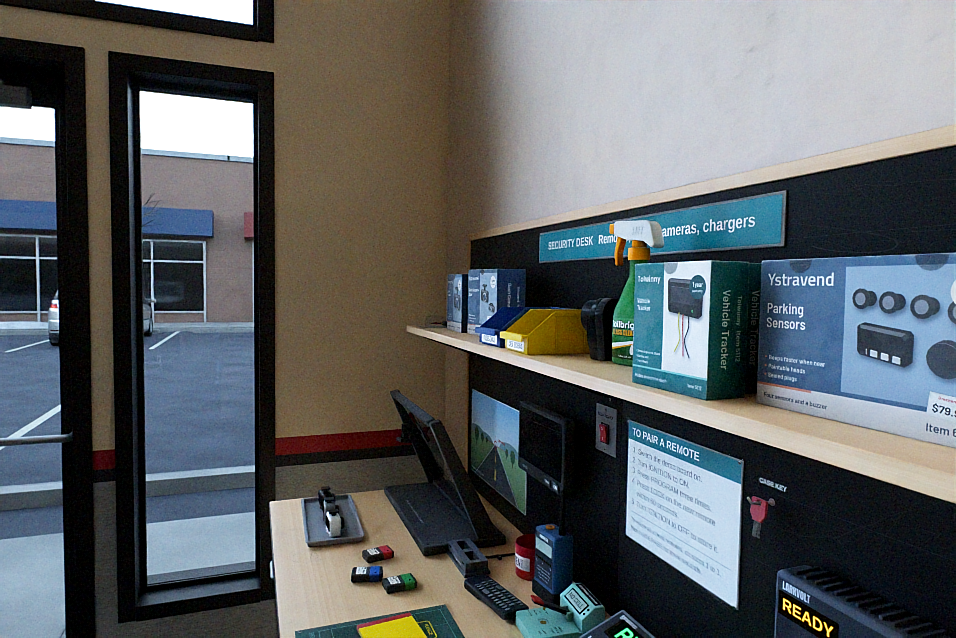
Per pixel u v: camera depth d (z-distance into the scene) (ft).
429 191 7.156
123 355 6.099
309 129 6.646
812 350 1.894
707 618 2.952
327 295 6.809
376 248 6.973
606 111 3.976
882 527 2.127
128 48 6.006
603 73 4.007
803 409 1.922
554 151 4.663
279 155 6.552
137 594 6.368
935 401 1.561
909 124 2.143
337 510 4.907
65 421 6.488
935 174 1.956
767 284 2.047
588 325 3.285
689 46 3.218
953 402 1.522
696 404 2.064
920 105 2.107
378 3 6.833
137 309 6.415
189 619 6.485
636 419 3.492
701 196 2.977
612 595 3.735
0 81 6.006
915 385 1.608
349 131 6.797
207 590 6.621
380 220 6.972
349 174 6.822
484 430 5.764
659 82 3.457
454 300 5.253
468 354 6.201
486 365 5.737
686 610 3.095
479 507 4.686
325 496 5.364
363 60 6.809
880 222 2.128
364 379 7.006
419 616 3.712
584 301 4.033
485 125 6.041
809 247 2.400
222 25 6.253
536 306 4.718
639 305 2.468
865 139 2.297
